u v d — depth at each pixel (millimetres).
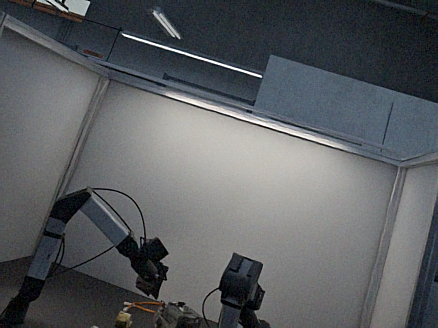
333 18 9786
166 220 2525
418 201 2011
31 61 2091
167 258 2472
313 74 5432
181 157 2615
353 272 2419
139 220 2530
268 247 2469
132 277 2452
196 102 2656
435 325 4758
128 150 2636
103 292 2287
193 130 2653
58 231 1640
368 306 2337
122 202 2559
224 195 2550
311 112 5319
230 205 2535
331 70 9502
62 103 2412
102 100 2720
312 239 2472
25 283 1575
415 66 9539
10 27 1848
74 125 2577
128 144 2645
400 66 9536
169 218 2528
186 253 2475
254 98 9342
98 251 2493
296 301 2391
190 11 9796
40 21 9708
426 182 1960
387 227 2436
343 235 2471
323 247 2458
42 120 2280
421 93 9397
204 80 9425
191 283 2434
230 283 1474
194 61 9523
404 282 1840
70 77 2424
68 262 2483
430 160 1832
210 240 2489
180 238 2497
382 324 2018
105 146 2647
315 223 2493
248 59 9545
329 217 2499
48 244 1626
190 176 2585
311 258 2446
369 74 9488
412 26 9757
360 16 9802
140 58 9527
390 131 5272
